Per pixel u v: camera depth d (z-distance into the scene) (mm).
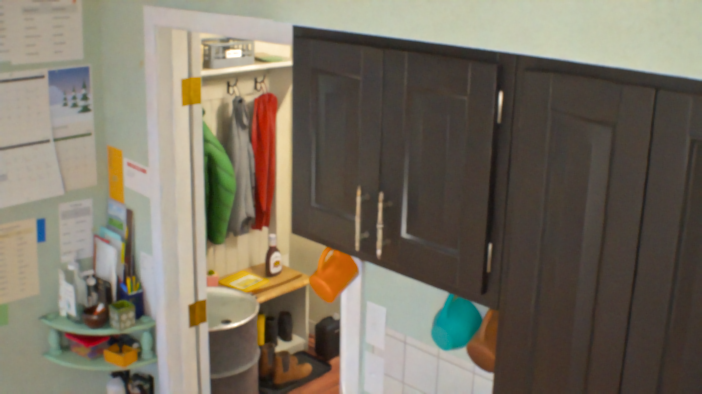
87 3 2894
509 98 1420
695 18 1117
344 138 1697
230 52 4305
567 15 1257
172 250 2910
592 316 1363
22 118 2791
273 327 4897
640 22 1175
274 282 4847
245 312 3814
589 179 1318
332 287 1890
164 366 3006
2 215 2811
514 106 1416
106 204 3117
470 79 1447
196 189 2941
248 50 4461
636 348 1305
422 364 2095
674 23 1140
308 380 4686
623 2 1188
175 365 3021
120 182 3028
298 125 1787
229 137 4619
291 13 1694
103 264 3041
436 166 1538
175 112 2792
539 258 1412
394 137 1597
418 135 1559
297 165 1812
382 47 1600
